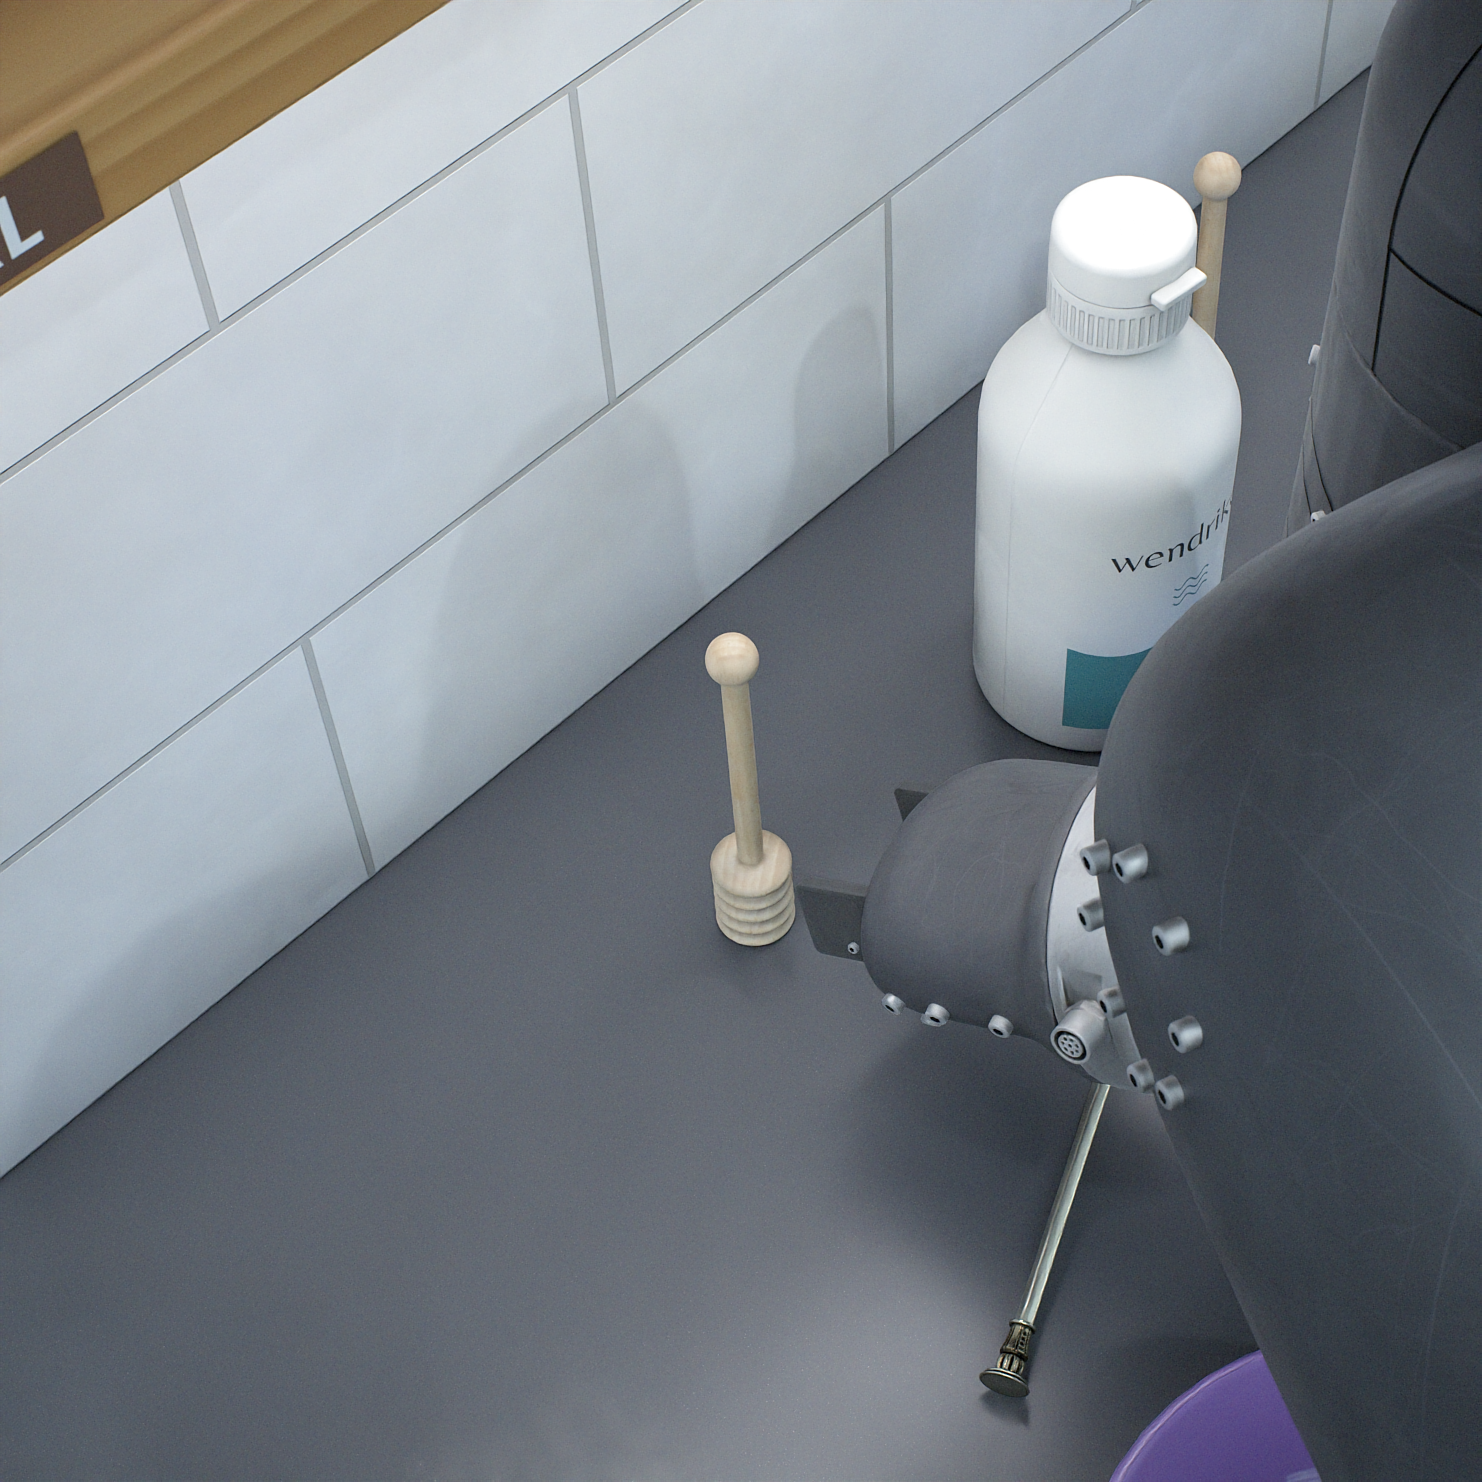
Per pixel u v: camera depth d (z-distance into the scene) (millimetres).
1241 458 791
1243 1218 292
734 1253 650
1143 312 620
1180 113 810
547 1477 620
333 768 678
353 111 552
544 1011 693
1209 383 649
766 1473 617
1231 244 844
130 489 567
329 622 643
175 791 636
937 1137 666
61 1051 660
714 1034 686
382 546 641
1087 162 786
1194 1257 643
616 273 649
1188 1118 299
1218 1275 640
